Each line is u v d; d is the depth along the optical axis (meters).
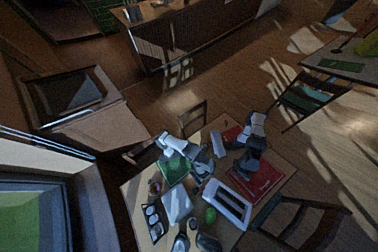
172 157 1.078
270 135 1.989
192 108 1.265
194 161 0.580
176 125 2.159
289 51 3.097
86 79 1.233
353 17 3.486
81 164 1.179
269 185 0.965
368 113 2.135
